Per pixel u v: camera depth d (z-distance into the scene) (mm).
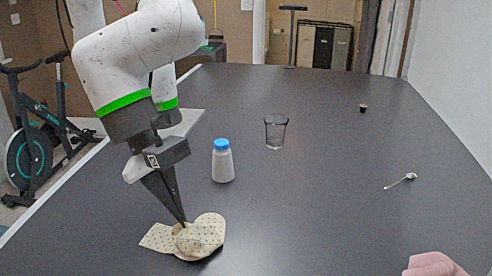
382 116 1229
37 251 570
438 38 1292
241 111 1212
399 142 1035
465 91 1050
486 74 898
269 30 4134
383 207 734
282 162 896
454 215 709
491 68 865
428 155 965
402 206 738
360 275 561
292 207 727
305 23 3785
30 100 1760
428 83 1421
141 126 481
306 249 617
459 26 1077
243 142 993
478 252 602
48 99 2540
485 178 859
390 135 1079
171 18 430
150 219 676
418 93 1547
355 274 564
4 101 2022
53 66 2428
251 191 776
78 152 2487
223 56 2210
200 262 581
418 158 945
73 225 645
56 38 2272
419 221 691
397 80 1736
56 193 739
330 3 3942
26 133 1743
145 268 560
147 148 484
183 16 435
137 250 597
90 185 775
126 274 545
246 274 561
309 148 972
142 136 507
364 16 2554
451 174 871
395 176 852
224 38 2183
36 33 2226
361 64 2698
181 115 1082
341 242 634
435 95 1335
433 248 617
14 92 1614
